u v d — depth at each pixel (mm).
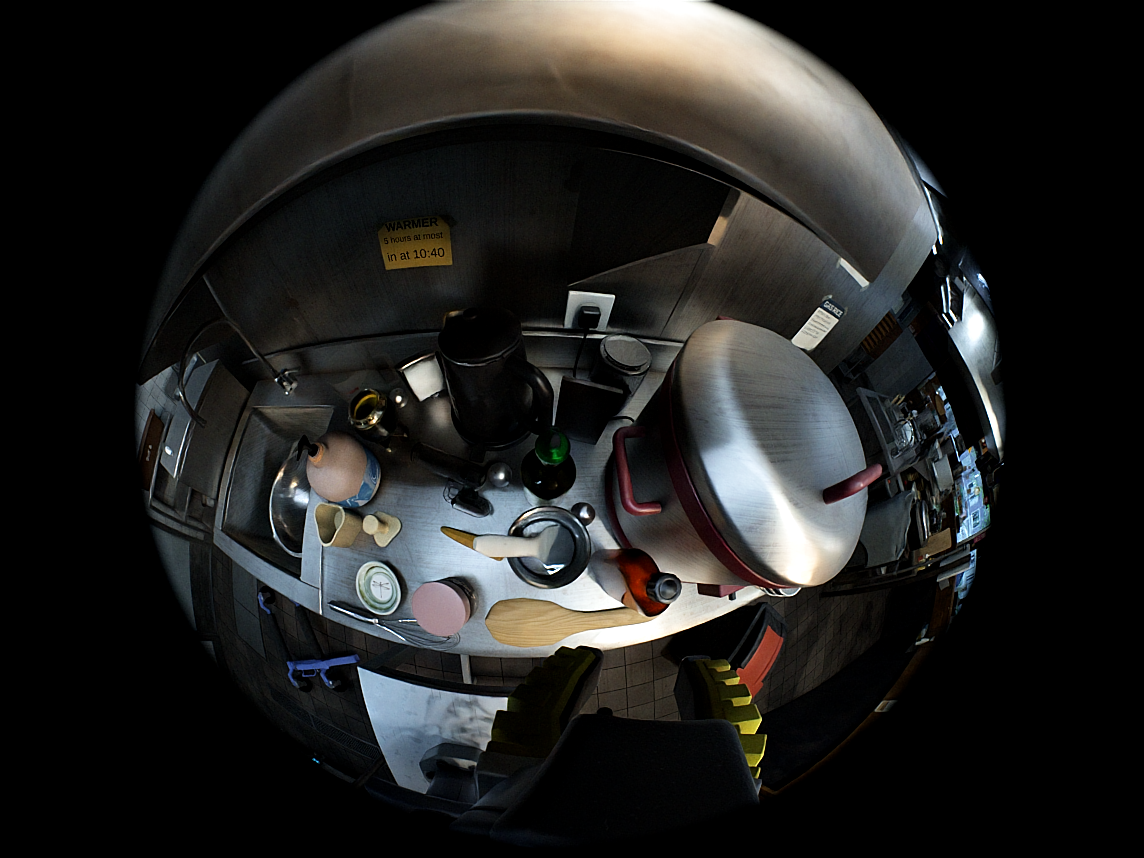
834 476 152
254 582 495
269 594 500
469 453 450
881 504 746
